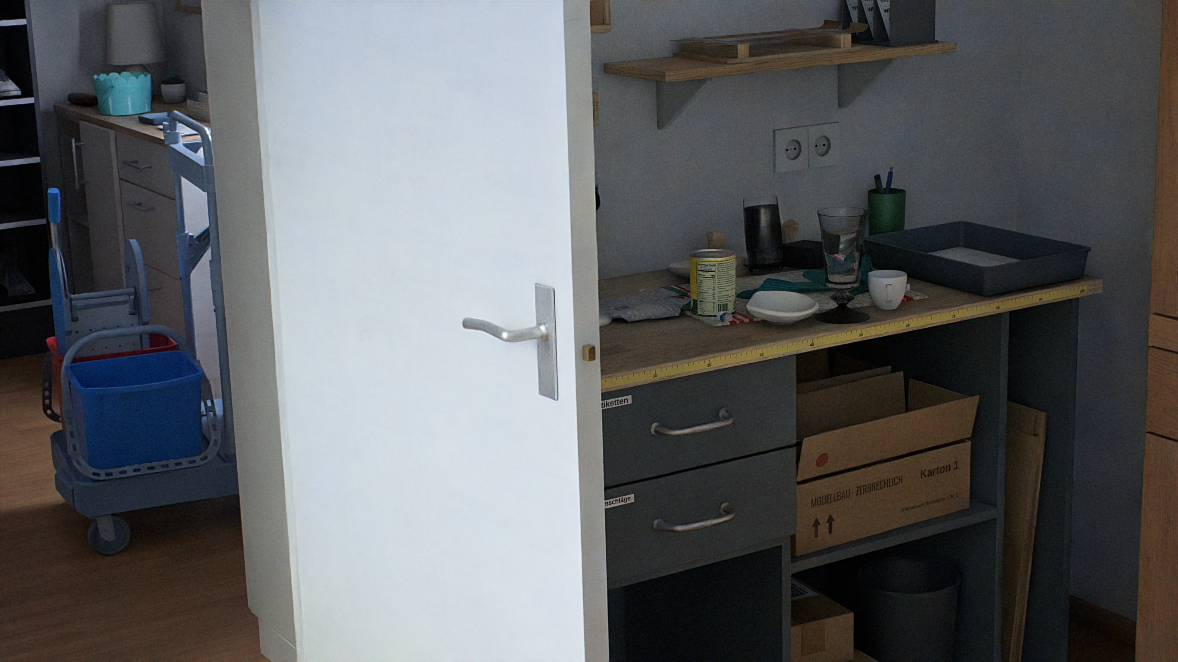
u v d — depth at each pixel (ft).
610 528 9.626
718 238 11.480
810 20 11.955
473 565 8.997
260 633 13.167
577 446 8.045
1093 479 12.982
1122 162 12.325
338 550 10.269
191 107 20.316
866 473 10.712
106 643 13.464
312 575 10.619
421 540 9.413
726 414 9.799
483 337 8.566
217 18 12.087
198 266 19.115
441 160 8.629
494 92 8.146
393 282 9.220
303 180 9.890
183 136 18.943
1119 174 12.362
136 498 15.083
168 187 18.979
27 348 21.491
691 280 10.372
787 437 10.125
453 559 9.159
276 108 10.027
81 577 14.731
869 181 12.458
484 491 8.789
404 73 8.790
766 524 10.164
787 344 9.917
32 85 20.876
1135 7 12.033
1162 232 10.445
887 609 11.247
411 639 9.689
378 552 9.851
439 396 9.011
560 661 8.453
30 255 22.022
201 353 19.310
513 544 8.640
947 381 11.409
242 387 12.723
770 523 10.177
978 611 11.487
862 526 10.772
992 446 11.158
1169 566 10.774
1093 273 12.691
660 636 11.573
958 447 11.078
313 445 10.323
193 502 16.383
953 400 11.208
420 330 9.065
